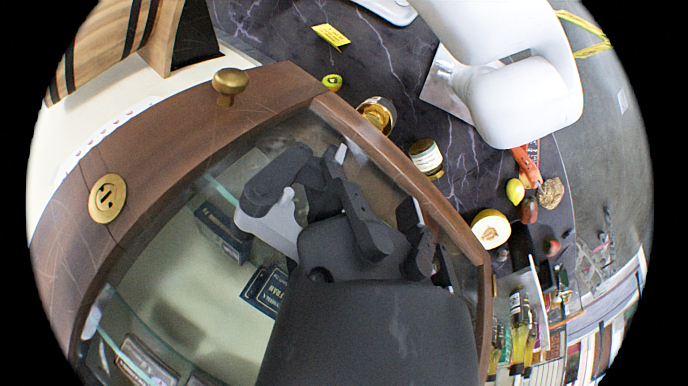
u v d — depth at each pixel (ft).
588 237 2.991
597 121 1.325
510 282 0.862
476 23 0.292
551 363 3.322
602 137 1.376
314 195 0.381
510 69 0.399
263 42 1.475
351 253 0.243
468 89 0.579
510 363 1.105
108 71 0.474
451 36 0.390
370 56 1.331
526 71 0.347
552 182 1.178
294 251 0.237
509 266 2.129
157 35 0.567
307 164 0.346
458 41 0.387
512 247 1.564
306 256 0.212
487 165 1.518
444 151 1.638
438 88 1.260
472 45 0.365
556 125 0.361
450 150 1.606
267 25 1.329
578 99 0.225
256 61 1.437
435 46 1.077
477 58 0.402
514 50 0.314
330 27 1.223
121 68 0.580
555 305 2.004
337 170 0.361
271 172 0.247
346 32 1.238
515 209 1.622
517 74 0.376
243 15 1.264
